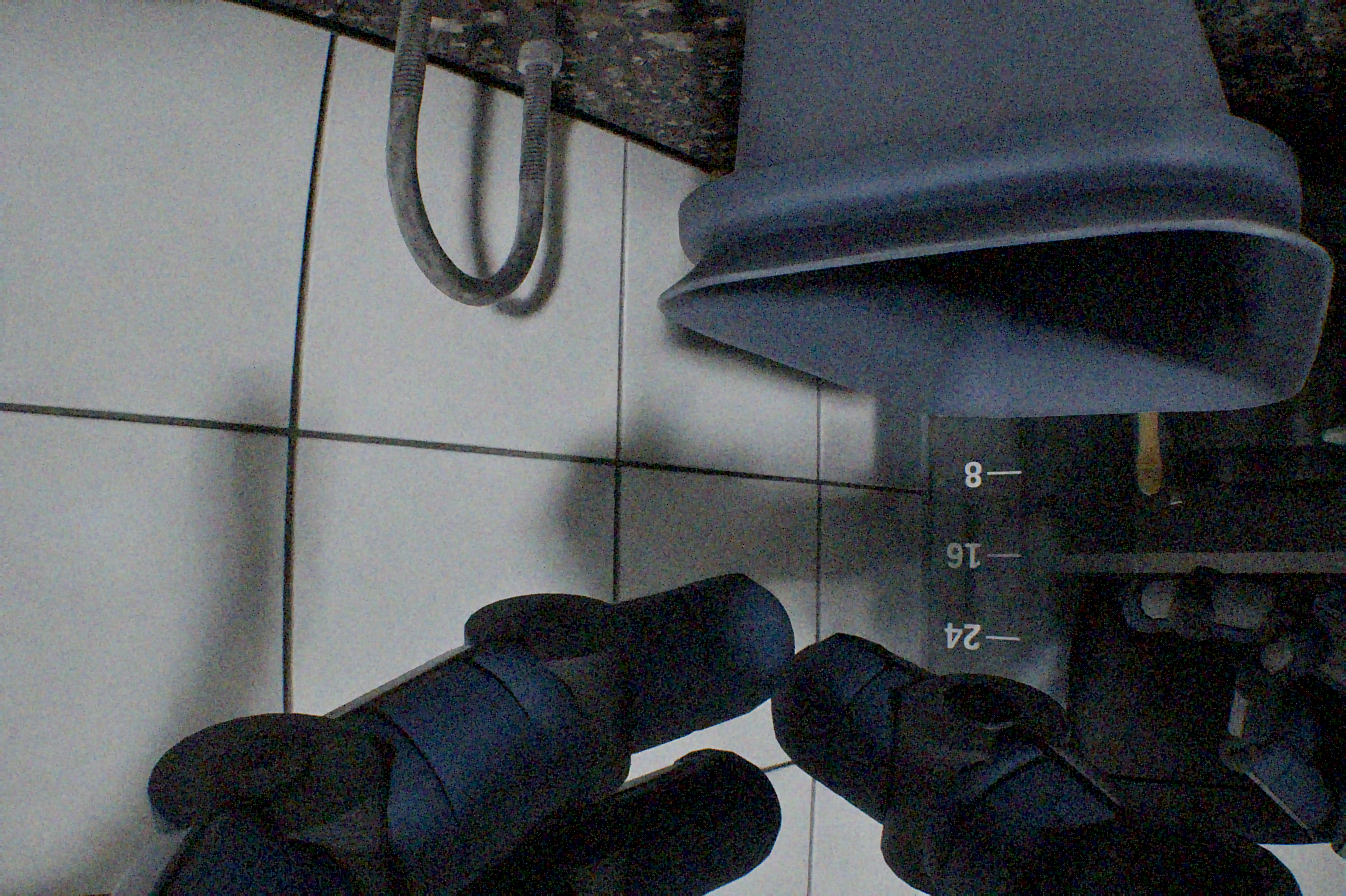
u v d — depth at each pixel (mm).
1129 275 306
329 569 322
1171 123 129
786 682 114
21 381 245
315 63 318
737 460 483
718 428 473
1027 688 102
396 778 68
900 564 593
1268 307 200
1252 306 225
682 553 451
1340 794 280
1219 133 128
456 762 72
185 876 51
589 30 336
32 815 239
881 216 160
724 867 105
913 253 149
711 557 465
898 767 97
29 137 242
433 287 356
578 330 409
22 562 244
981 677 104
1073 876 72
